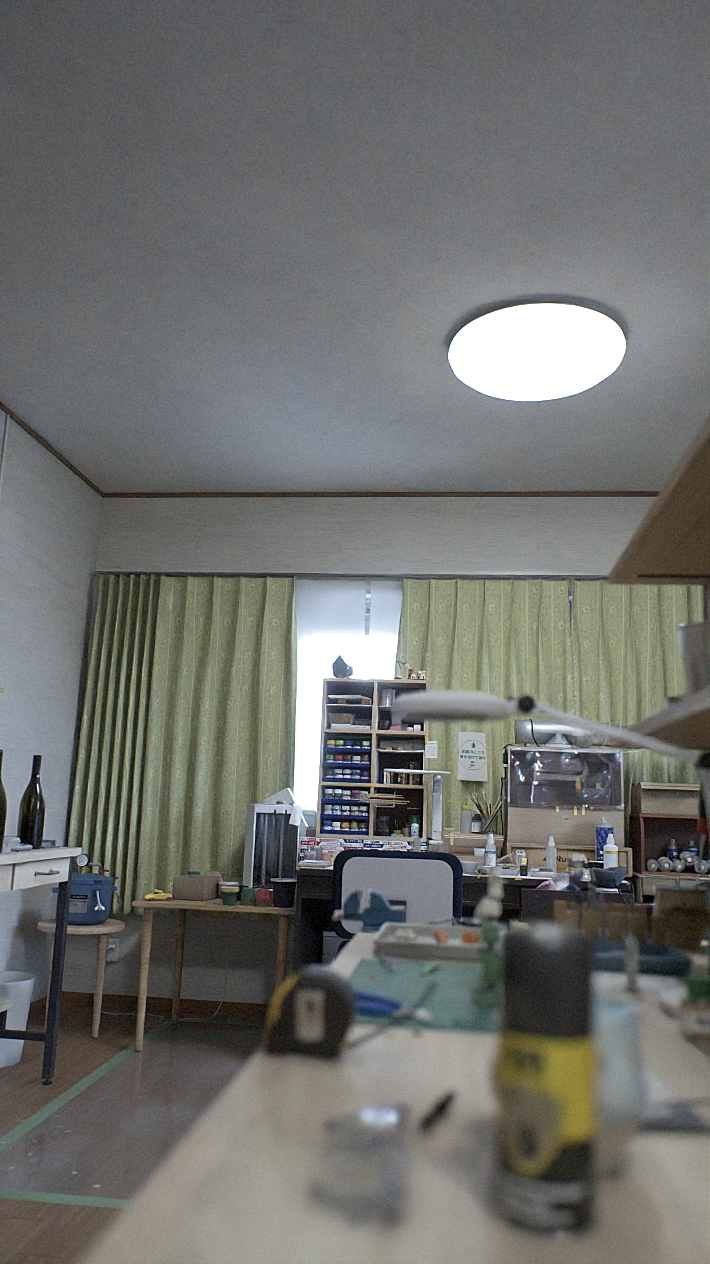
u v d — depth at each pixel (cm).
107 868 408.7
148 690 428.2
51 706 402.3
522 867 329.9
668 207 226.0
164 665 429.0
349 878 310.5
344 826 374.4
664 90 189.7
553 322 266.9
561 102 193.9
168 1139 254.2
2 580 357.9
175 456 402.6
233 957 406.8
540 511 428.7
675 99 191.9
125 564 446.9
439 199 226.2
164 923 412.9
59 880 301.3
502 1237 45.2
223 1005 402.7
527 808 359.2
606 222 232.6
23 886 276.4
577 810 356.9
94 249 252.3
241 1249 43.0
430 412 348.1
